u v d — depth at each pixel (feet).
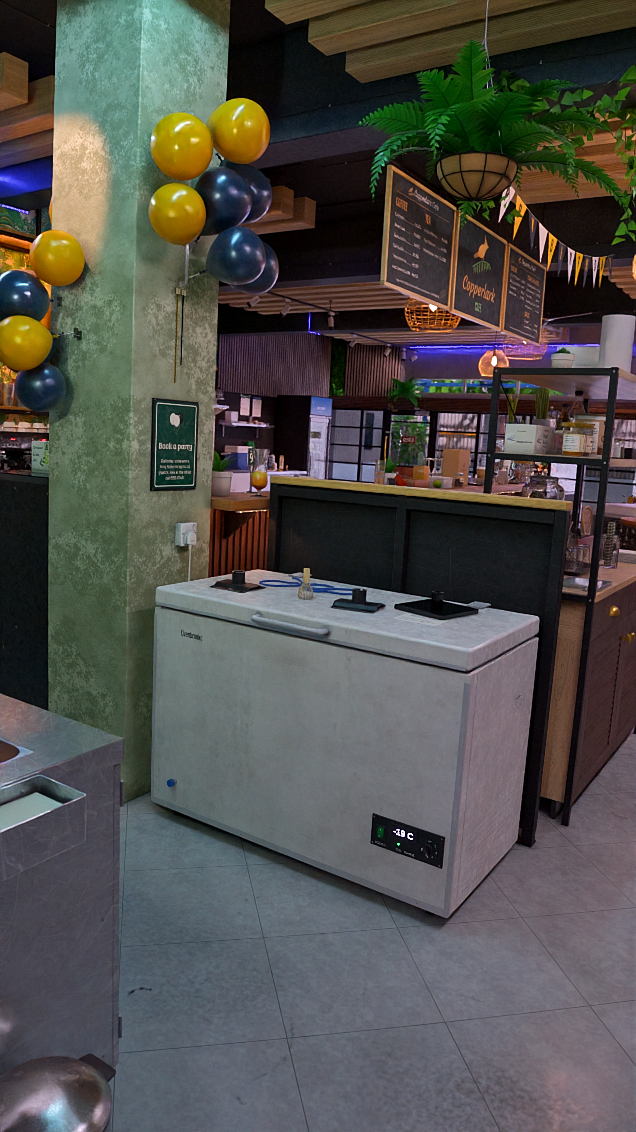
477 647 7.350
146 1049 5.980
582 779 10.366
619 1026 6.467
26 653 10.905
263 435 41.123
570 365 10.015
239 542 12.024
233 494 11.604
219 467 11.182
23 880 4.341
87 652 10.095
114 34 8.843
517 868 8.934
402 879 7.865
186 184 9.494
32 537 10.584
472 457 51.545
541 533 9.122
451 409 41.630
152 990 6.641
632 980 7.062
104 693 9.994
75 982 4.765
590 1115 5.549
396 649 7.634
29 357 8.778
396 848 7.851
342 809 8.183
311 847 8.455
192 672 9.156
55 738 4.771
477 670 7.440
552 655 9.075
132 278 9.040
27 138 14.731
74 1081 4.171
